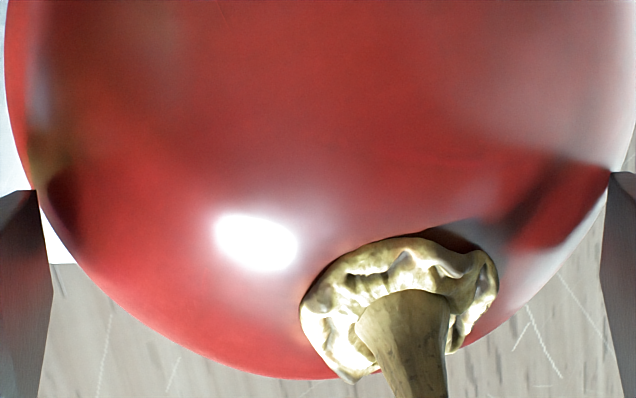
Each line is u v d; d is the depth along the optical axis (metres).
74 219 0.106
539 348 0.212
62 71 0.100
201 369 0.190
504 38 0.095
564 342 0.213
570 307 0.208
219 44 0.093
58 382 0.182
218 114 0.094
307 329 0.101
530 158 0.098
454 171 0.096
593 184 0.105
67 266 0.171
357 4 0.093
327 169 0.094
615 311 0.107
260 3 0.093
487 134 0.096
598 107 0.103
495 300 0.106
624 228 0.103
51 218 0.110
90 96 0.099
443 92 0.094
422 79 0.094
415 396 0.095
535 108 0.097
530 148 0.098
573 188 0.103
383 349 0.098
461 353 0.206
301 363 0.107
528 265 0.105
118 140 0.098
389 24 0.093
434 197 0.096
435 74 0.094
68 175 0.103
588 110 0.102
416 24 0.093
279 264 0.098
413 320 0.098
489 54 0.095
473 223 0.098
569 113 0.100
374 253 0.097
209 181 0.096
